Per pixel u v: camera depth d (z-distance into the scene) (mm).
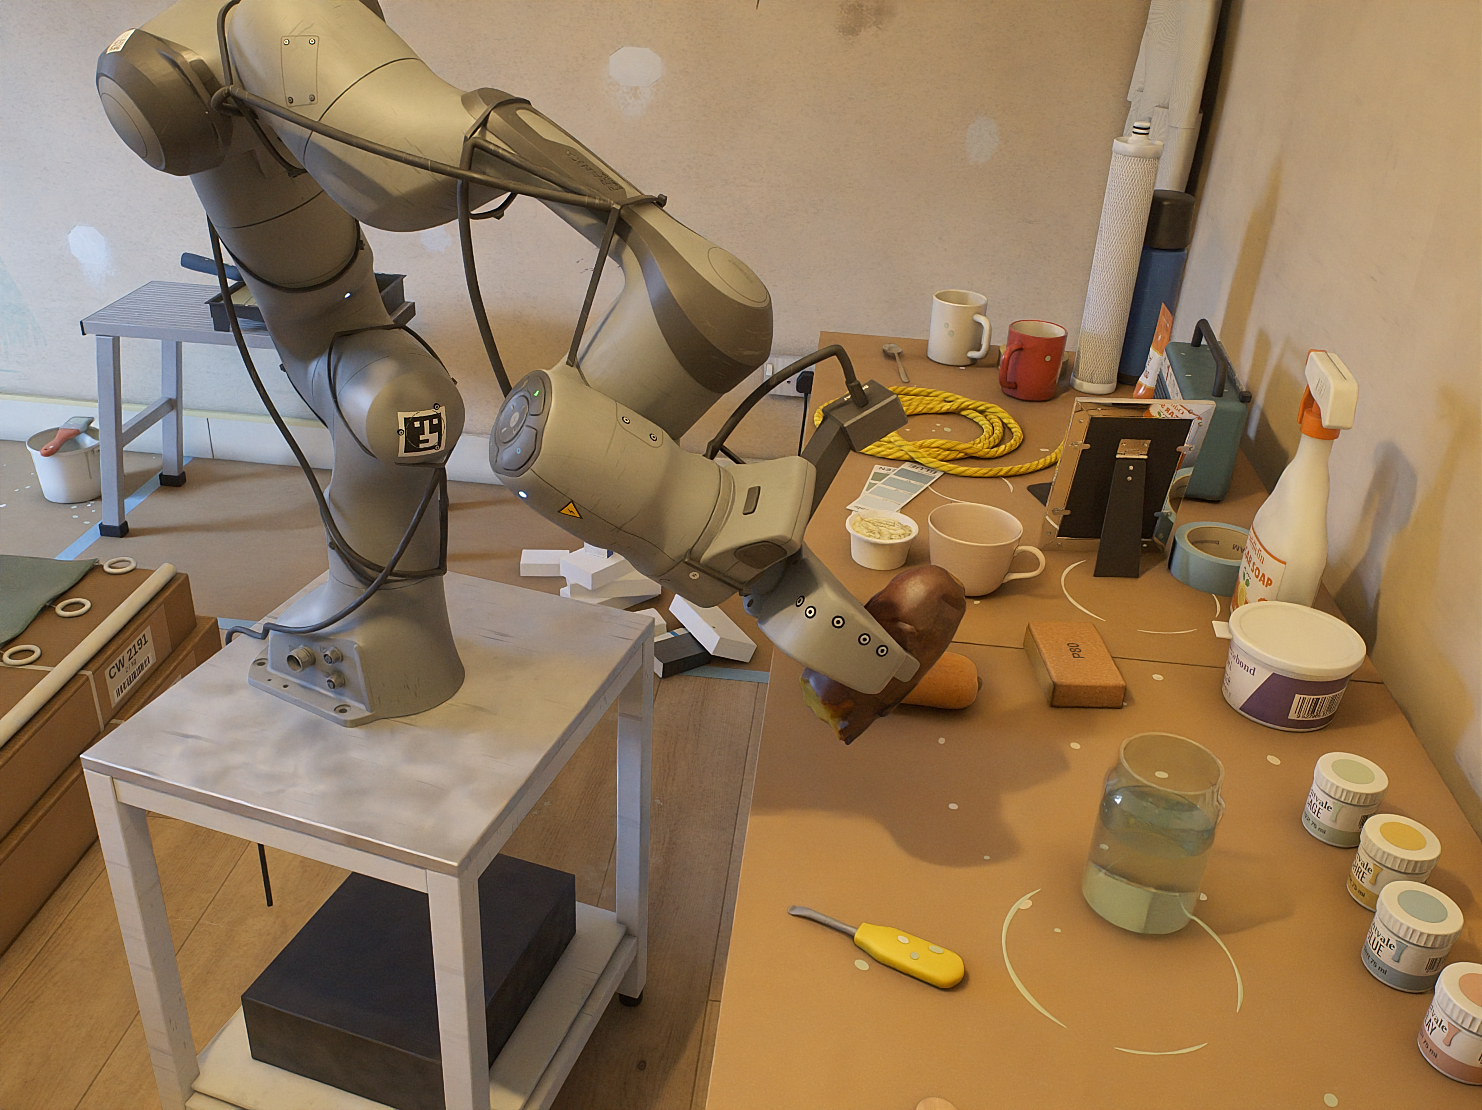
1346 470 1388
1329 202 1512
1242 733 1107
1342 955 881
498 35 2743
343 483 1199
